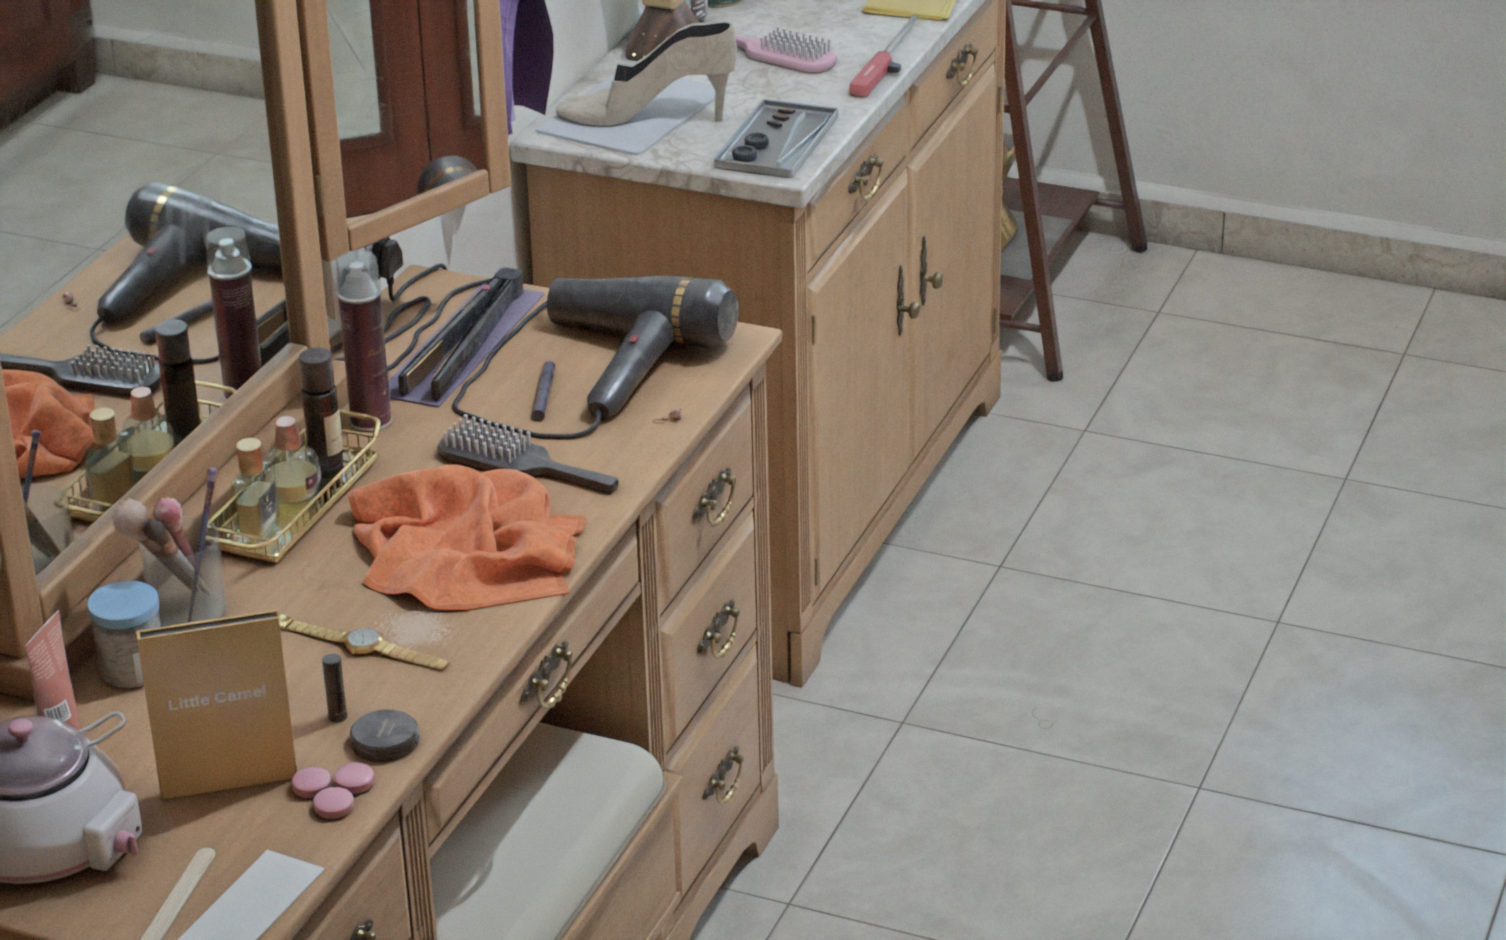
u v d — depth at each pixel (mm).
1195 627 4601
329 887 2945
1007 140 5400
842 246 4328
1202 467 4987
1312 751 4331
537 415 3660
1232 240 5592
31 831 2907
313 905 2920
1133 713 4422
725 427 3755
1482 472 4949
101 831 2920
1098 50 5433
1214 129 5520
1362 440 5045
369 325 3584
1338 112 5410
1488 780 4261
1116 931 4013
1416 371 5232
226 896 2918
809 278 4226
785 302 4193
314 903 2921
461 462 3576
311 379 3494
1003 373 5265
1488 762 4296
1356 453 5010
